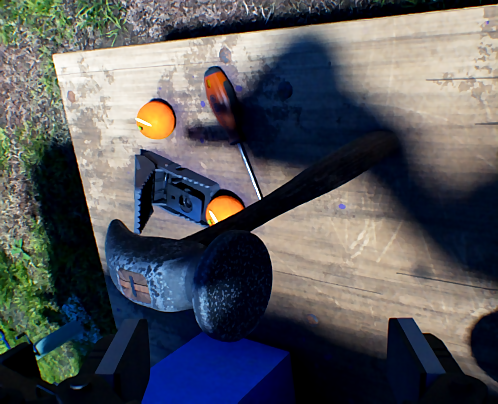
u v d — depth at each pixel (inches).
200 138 24.00
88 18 59.42
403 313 20.68
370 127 19.03
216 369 23.28
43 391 48.10
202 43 22.24
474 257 18.31
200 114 23.55
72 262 77.61
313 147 20.68
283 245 23.14
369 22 17.86
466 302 19.01
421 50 17.16
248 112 21.98
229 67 21.82
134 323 6.97
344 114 19.47
